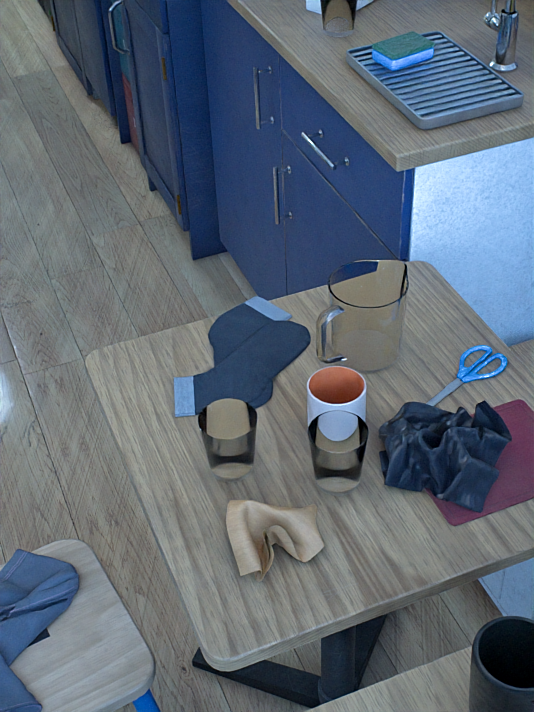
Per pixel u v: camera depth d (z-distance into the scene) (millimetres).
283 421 1475
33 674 1516
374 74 1861
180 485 1390
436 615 2099
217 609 1237
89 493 2385
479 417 1394
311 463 1411
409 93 1836
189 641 2075
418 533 1313
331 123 1954
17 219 3274
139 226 3218
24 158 3564
